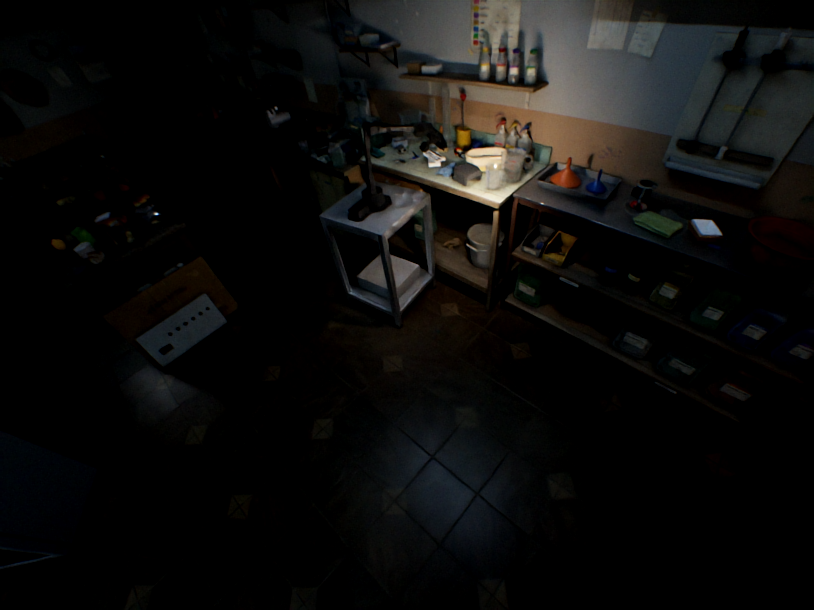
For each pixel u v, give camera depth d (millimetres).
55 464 1550
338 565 1398
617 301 1614
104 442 1915
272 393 2042
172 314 2249
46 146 3899
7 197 1690
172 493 1673
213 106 3659
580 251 1870
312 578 1371
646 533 1337
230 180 4396
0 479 1300
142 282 2284
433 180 1864
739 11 1020
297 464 1727
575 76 1503
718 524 1318
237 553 1460
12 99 3496
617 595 1212
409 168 2004
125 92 4235
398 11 1891
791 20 953
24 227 3793
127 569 1443
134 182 2791
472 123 2057
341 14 2176
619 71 1371
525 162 1835
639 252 1818
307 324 2404
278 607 1308
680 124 1325
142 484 1719
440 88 2048
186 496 1657
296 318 2457
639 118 1430
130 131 4482
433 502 1538
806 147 1103
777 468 1422
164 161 4563
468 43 1745
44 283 3257
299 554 1439
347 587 1339
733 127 1208
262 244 3188
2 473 1313
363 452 1739
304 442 1808
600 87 1460
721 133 1246
